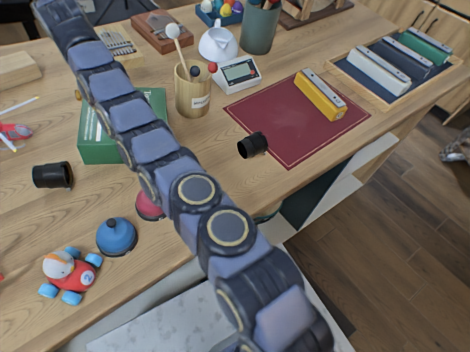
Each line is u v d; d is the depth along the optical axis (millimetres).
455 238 1790
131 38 1046
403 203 1884
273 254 291
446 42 2109
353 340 1410
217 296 288
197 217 307
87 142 695
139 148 357
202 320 602
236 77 945
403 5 2205
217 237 287
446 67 1173
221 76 932
